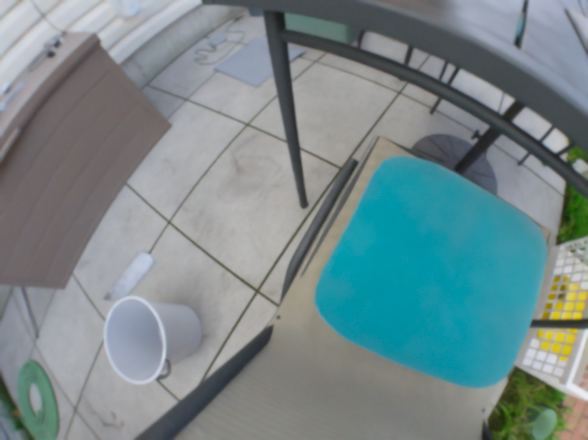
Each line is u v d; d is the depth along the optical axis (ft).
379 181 1.111
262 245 2.661
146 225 2.744
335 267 1.047
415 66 3.454
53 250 2.138
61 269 2.351
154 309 1.713
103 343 2.326
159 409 2.144
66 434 1.892
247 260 2.619
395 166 1.122
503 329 0.942
